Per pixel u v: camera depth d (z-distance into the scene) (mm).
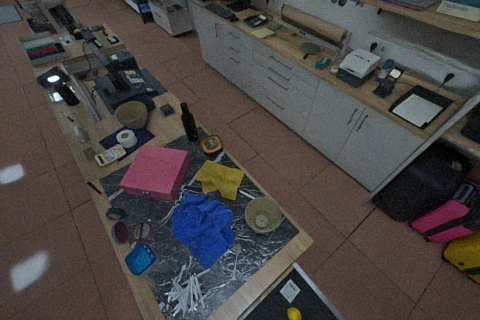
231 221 986
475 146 1245
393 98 1618
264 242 976
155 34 4058
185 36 4029
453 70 1455
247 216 992
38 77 1602
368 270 1748
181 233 980
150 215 1044
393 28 1646
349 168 2119
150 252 876
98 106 1681
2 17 4249
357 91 1664
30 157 2370
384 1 1397
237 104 2919
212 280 885
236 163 1233
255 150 2460
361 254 1818
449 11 1263
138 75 1671
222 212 1017
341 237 1899
